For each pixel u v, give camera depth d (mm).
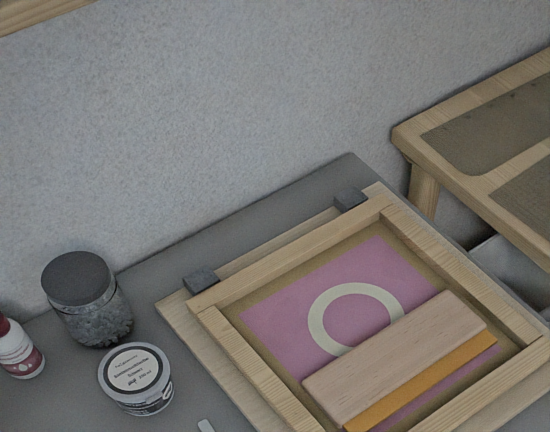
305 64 988
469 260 1057
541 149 1178
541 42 1333
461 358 944
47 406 934
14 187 837
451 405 902
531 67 1286
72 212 922
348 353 937
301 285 1017
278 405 895
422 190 1286
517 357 941
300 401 922
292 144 1099
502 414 927
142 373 885
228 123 979
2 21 525
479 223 1790
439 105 1227
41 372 960
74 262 899
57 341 986
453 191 1160
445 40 1145
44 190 868
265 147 1064
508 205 1112
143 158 930
